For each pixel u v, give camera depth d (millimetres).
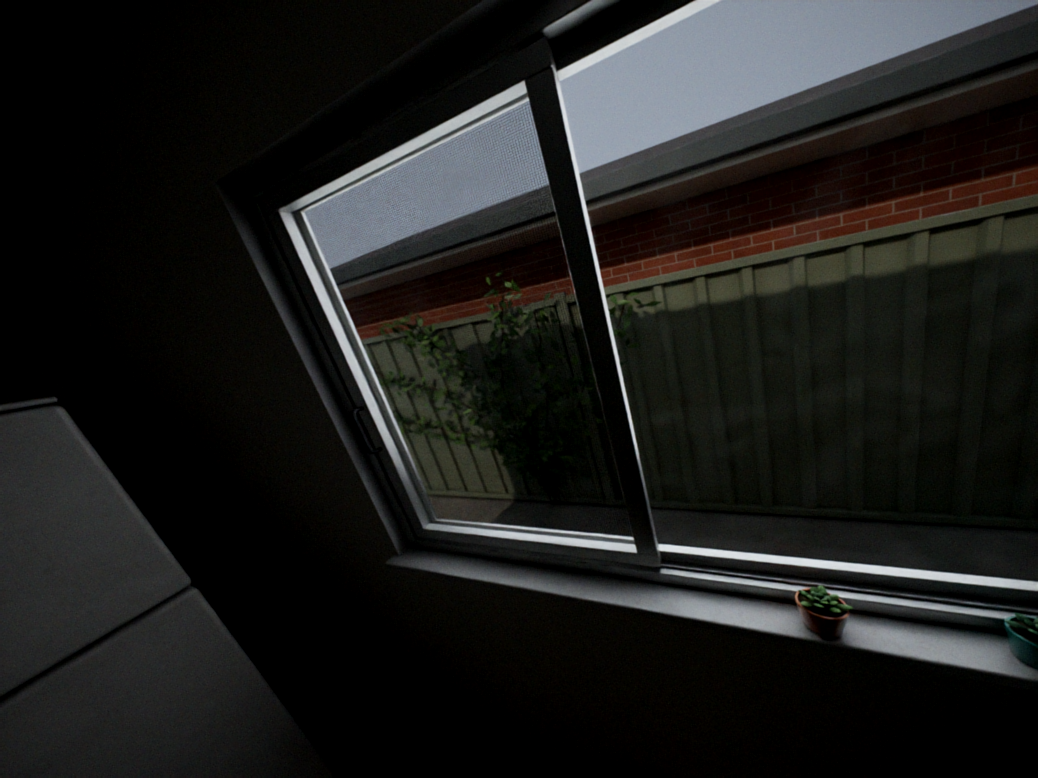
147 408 1024
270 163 557
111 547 550
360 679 1230
